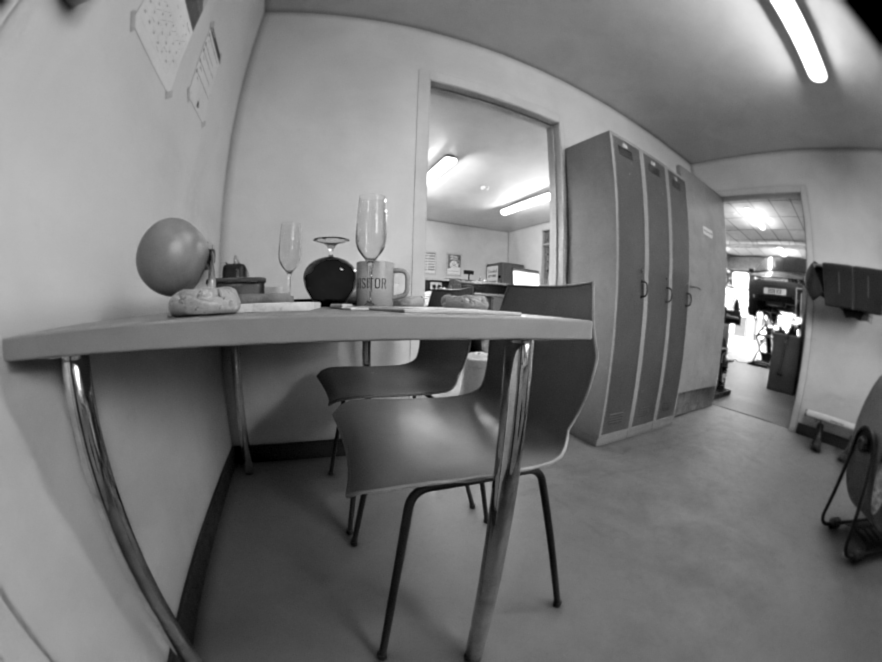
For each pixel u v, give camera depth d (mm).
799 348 2593
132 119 358
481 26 1222
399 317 305
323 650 570
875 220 642
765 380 3690
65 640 148
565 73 1547
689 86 1227
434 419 848
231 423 1397
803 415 1538
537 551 938
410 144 1432
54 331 186
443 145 2936
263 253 1315
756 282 4463
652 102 1576
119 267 449
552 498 1245
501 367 918
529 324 358
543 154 2914
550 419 691
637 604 654
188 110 605
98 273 378
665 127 1837
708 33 695
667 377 1893
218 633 547
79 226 299
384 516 1135
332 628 639
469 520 1122
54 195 220
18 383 195
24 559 143
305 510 1131
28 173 153
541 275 5952
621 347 1644
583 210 1686
